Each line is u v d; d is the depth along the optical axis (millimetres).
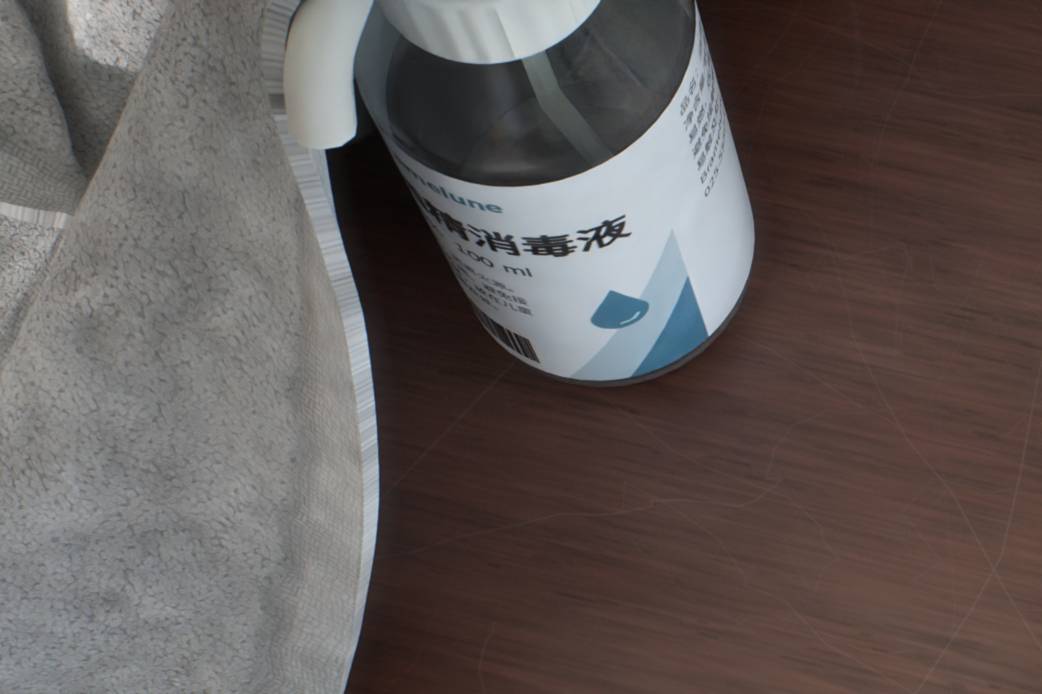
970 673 383
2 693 377
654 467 396
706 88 352
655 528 393
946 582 388
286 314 326
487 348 405
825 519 392
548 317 374
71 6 408
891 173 411
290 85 280
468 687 386
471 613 390
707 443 397
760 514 393
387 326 407
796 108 416
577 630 388
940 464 394
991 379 398
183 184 325
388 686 387
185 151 323
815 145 414
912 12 421
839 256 407
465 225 351
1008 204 408
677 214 360
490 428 400
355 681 387
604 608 389
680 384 401
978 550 389
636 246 359
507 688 386
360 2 281
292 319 325
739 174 385
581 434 399
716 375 401
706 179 363
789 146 414
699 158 357
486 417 401
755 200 411
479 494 396
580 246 353
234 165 319
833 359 401
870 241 407
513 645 388
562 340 381
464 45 317
